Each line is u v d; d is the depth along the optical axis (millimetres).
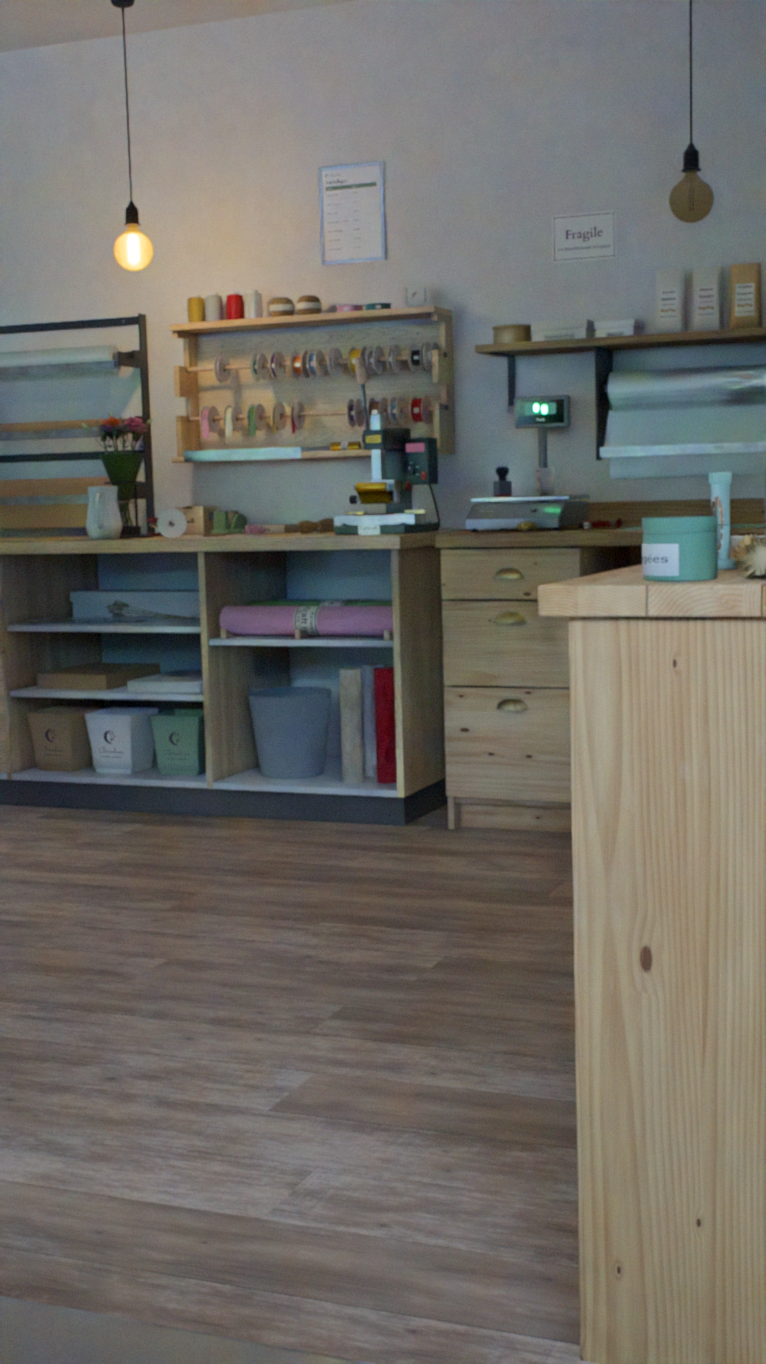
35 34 5914
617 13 5297
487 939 3907
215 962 3776
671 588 1850
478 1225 2391
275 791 5356
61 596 5983
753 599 1818
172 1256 2320
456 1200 2477
